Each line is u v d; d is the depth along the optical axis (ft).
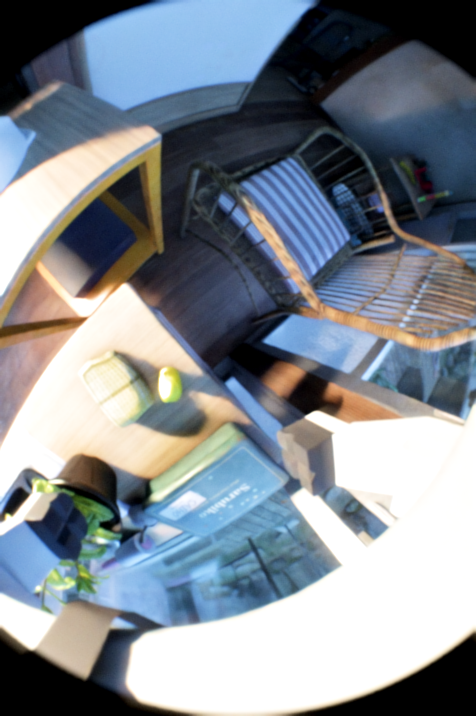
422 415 0.869
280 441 0.193
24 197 0.383
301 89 2.258
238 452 0.786
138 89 0.820
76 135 0.374
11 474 0.557
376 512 0.737
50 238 0.570
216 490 0.797
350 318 1.306
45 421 0.640
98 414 0.735
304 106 2.538
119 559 0.755
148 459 0.852
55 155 0.374
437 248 1.268
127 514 0.792
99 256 1.718
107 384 0.668
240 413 0.963
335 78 1.374
